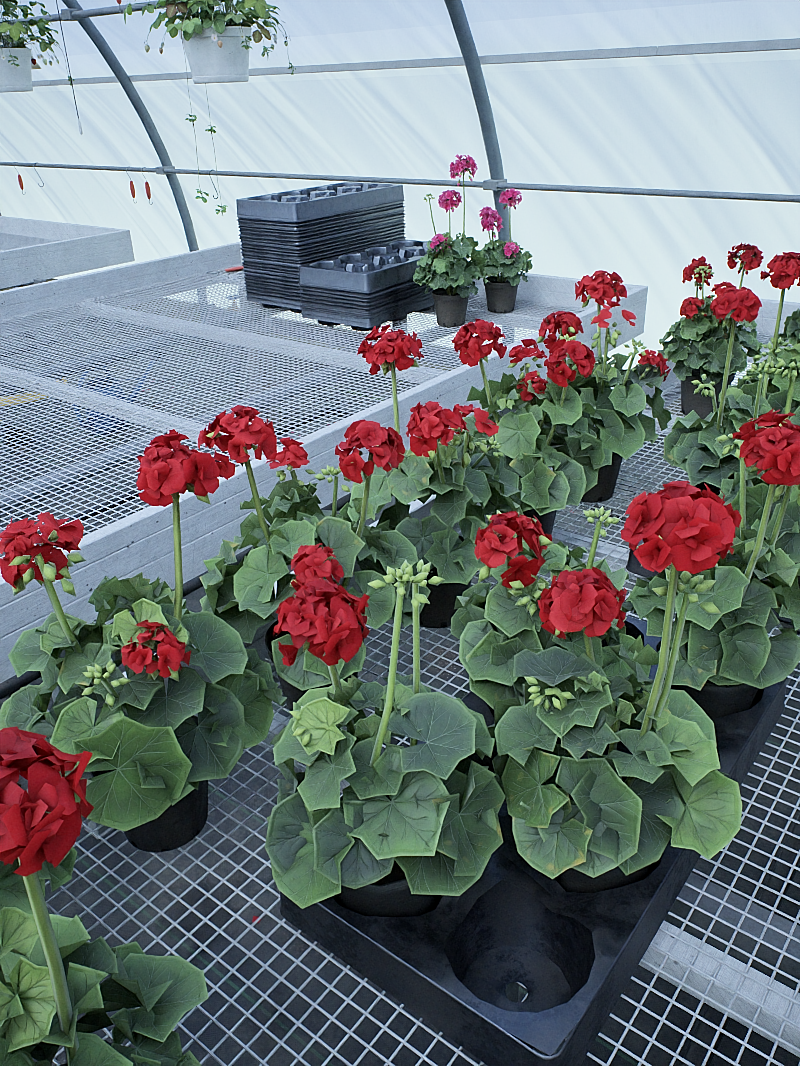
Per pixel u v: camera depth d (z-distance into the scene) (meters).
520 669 0.693
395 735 0.704
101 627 0.797
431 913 0.701
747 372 1.469
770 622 0.827
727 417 1.315
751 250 1.674
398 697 0.662
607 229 3.597
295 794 0.653
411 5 3.329
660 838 0.657
